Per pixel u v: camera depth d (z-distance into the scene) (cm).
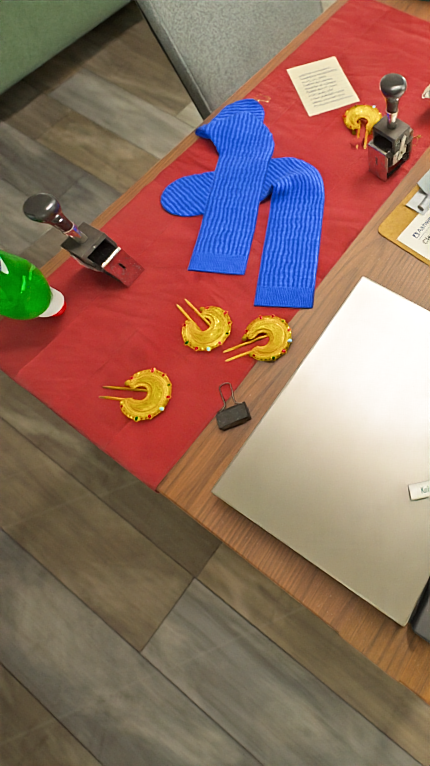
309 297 56.0
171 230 60.3
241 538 45.6
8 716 96.5
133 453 48.5
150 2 66.5
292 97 70.4
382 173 62.0
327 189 63.2
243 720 96.5
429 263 58.3
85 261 50.9
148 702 97.6
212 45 78.3
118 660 100.6
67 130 163.5
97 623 103.3
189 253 58.8
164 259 58.5
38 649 101.3
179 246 59.3
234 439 49.5
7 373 52.3
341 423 45.8
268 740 95.2
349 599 43.5
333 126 67.8
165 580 106.9
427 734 95.7
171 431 49.7
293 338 54.3
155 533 110.9
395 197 62.9
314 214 60.9
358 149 66.2
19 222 147.3
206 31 76.1
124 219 61.0
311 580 44.1
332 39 75.9
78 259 50.9
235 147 65.4
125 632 102.7
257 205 61.0
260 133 66.7
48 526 111.4
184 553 109.1
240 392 51.6
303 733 95.7
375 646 42.0
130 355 53.2
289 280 56.9
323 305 56.1
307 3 97.4
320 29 77.0
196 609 104.5
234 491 43.1
